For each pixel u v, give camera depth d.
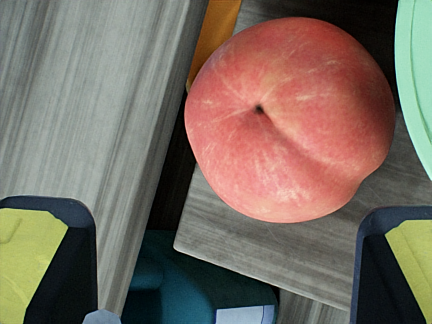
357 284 0.150
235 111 0.433
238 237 0.510
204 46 0.870
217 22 0.873
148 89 0.526
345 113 0.423
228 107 0.434
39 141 0.552
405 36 0.386
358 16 0.492
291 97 0.423
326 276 0.490
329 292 0.489
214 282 0.862
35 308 0.127
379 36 0.487
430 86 0.382
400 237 0.142
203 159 0.445
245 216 0.510
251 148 0.428
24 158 0.555
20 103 0.559
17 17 0.564
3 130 0.563
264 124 0.429
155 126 0.525
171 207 0.998
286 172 0.426
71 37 0.548
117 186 0.530
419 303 0.130
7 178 0.559
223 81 0.437
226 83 0.436
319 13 0.501
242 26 0.518
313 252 0.493
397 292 0.132
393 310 0.130
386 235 0.145
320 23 0.444
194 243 0.520
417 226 0.144
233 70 0.435
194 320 0.825
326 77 0.423
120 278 0.535
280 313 0.942
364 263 0.145
